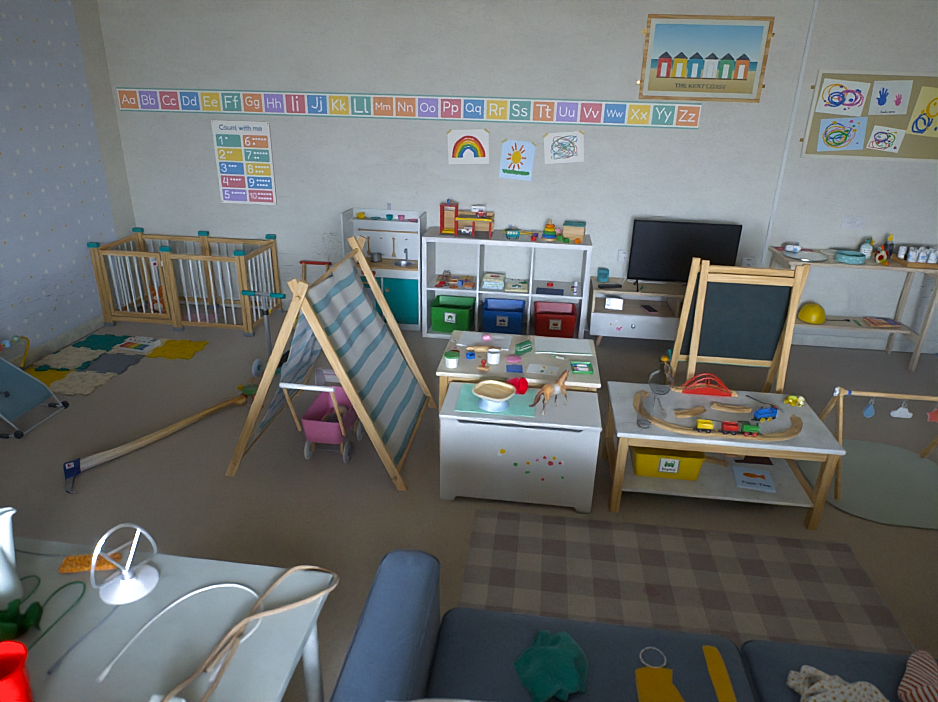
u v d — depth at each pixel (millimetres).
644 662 1527
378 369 3184
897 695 1458
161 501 2786
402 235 4799
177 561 1410
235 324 4617
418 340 4641
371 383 3065
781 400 2946
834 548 2604
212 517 2694
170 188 4906
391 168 4639
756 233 4497
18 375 3466
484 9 4163
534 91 4319
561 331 4595
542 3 4108
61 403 3527
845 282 4551
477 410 2711
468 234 4486
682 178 4417
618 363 4341
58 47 4128
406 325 4817
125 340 4471
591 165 4459
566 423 2631
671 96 4206
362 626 1409
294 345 2803
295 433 3362
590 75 4238
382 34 4298
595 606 2280
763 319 3132
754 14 3985
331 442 3012
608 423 3125
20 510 2699
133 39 4509
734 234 4251
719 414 2802
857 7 3901
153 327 4747
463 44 4260
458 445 2730
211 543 2541
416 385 3554
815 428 2704
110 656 1171
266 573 1384
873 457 3254
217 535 2588
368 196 4740
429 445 3285
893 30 3924
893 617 2260
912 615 2274
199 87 4583
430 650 1545
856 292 4568
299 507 2775
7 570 1253
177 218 4995
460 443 2724
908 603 2329
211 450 3184
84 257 4510
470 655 1533
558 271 4781
